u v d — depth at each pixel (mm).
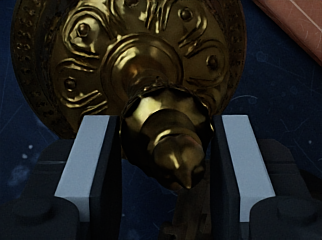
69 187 89
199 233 335
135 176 363
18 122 328
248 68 376
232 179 90
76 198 86
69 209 80
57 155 109
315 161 415
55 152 111
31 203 79
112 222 105
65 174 93
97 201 86
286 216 76
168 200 376
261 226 76
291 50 385
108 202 98
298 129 402
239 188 88
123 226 369
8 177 333
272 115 391
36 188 97
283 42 381
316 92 401
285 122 397
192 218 339
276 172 102
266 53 378
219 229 102
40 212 77
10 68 319
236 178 91
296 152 406
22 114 328
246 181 90
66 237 74
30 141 333
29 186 98
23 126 329
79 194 87
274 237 73
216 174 108
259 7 359
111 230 103
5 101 322
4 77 319
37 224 77
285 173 102
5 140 327
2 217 79
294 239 73
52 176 101
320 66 397
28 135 332
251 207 86
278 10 357
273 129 394
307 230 75
